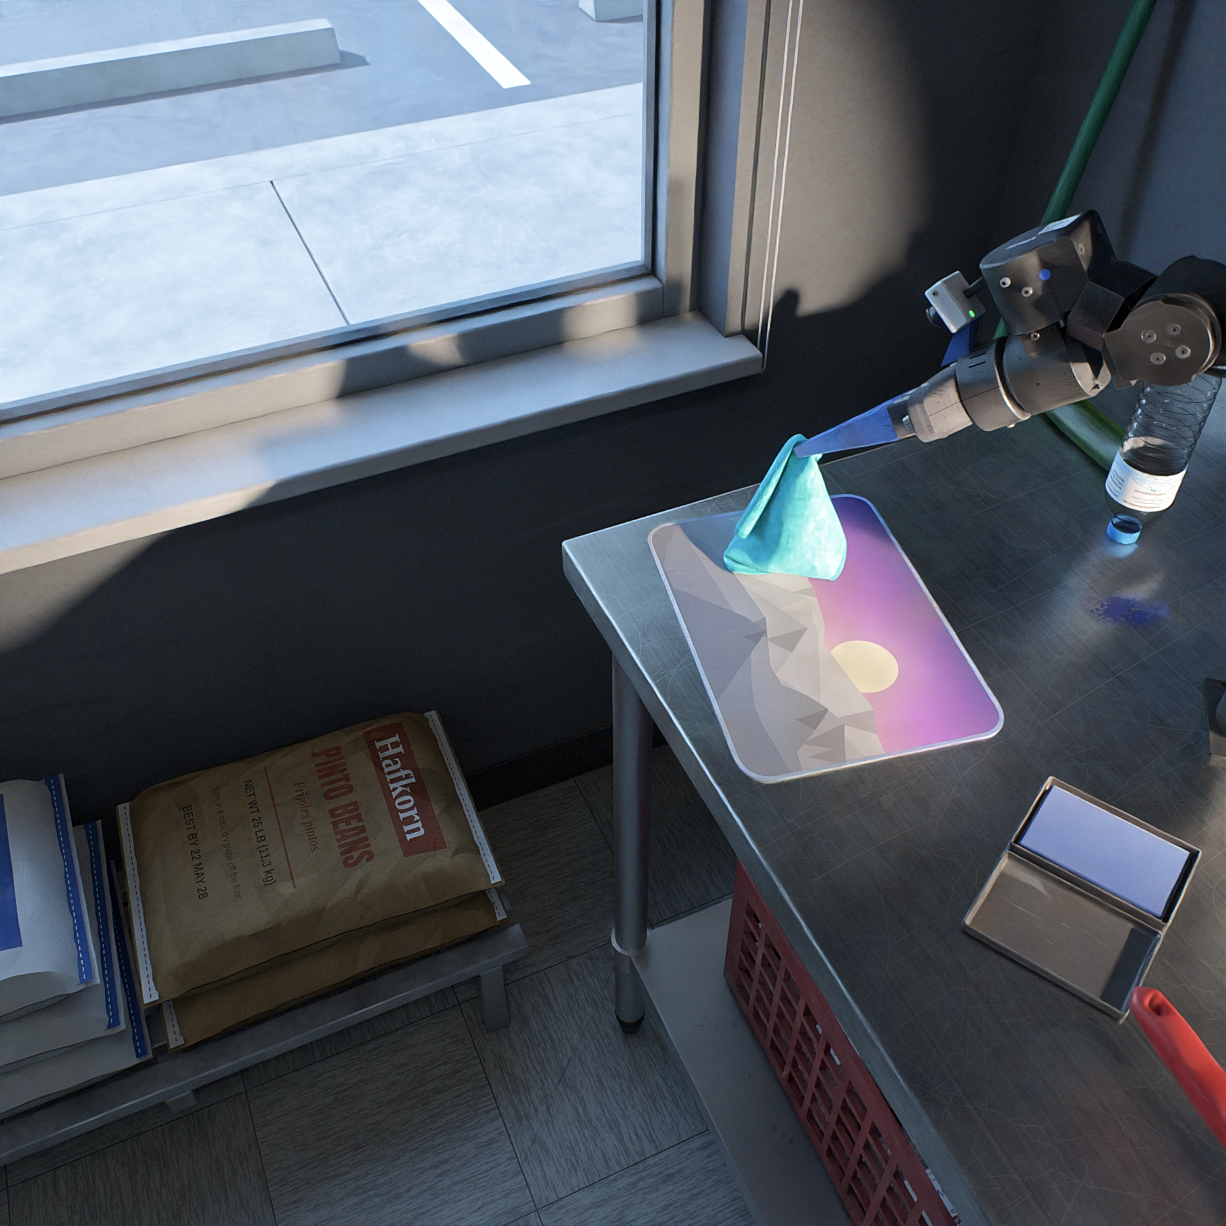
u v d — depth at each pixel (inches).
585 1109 62.30
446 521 59.07
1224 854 32.27
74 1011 50.69
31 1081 52.63
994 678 36.86
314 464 51.64
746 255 56.06
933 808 33.37
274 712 62.75
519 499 60.14
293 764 59.10
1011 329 31.55
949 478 43.94
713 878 72.27
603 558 40.84
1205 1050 25.40
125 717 58.69
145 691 58.13
